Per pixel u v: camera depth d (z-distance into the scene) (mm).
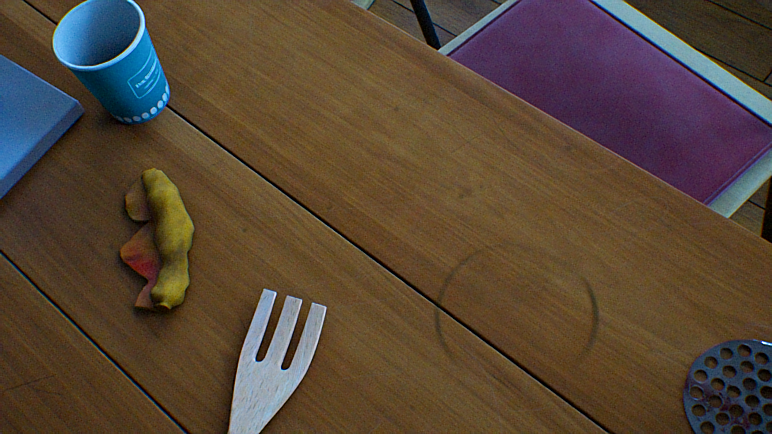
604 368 637
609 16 1150
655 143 1040
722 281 656
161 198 745
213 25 863
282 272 716
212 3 878
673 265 668
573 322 658
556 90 1103
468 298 680
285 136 783
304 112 793
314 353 677
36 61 875
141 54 756
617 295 663
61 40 766
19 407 692
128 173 789
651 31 1145
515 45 1145
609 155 724
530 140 742
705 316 645
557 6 1169
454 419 635
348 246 718
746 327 636
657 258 673
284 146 778
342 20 841
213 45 850
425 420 638
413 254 706
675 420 612
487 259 694
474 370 651
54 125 808
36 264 756
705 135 1038
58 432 677
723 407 609
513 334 660
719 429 603
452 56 1156
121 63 741
